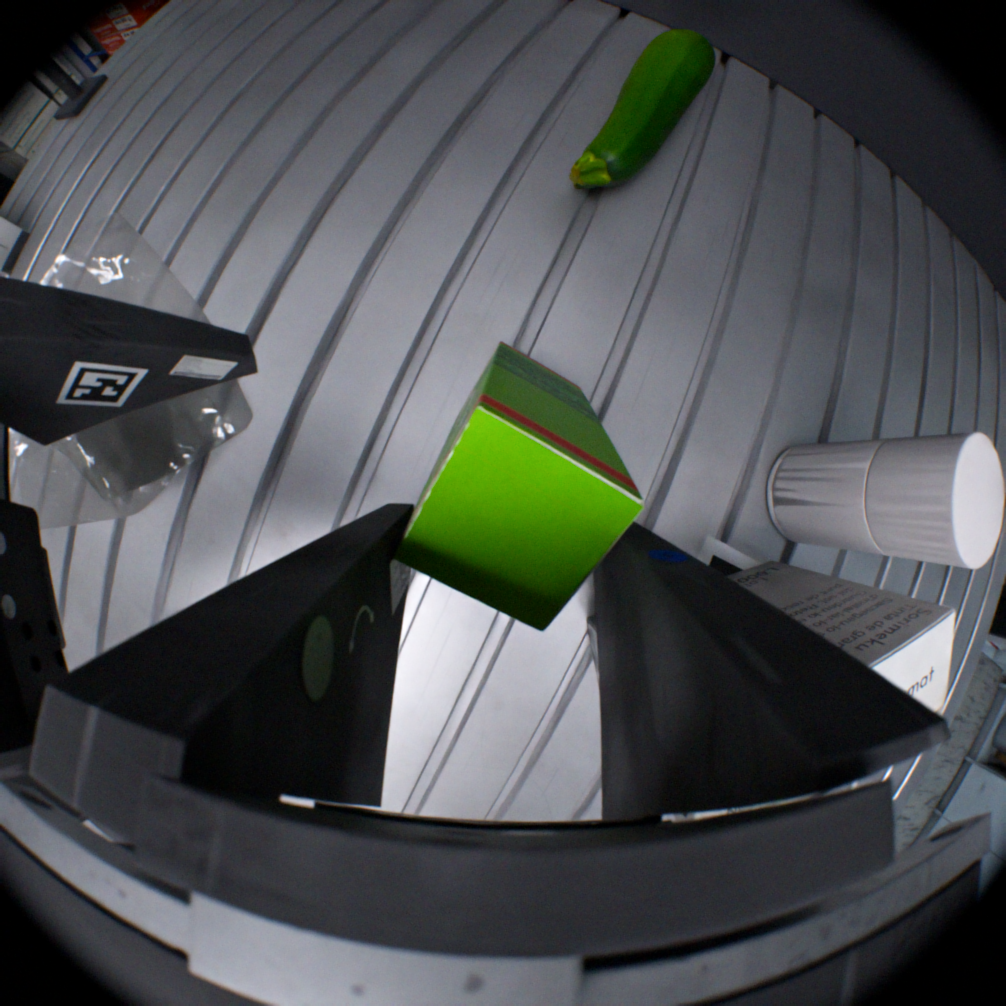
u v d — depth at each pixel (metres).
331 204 0.249
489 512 0.091
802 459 0.222
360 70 0.236
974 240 0.234
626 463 0.247
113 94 0.221
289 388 0.240
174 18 0.217
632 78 0.205
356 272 0.240
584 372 0.245
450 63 0.236
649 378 0.246
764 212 0.246
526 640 0.248
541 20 0.236
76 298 0.062
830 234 0.248
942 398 0.255
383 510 0.110
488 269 0.242
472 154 0.239
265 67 0.234
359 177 0.237
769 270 0.247
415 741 0.248
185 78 0.230
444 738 0.261
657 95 0.201
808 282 0.248
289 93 0.239
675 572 0.072
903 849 1.190
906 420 0.254
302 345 0.240
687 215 0.244
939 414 0.255
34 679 0.063
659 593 0.068
